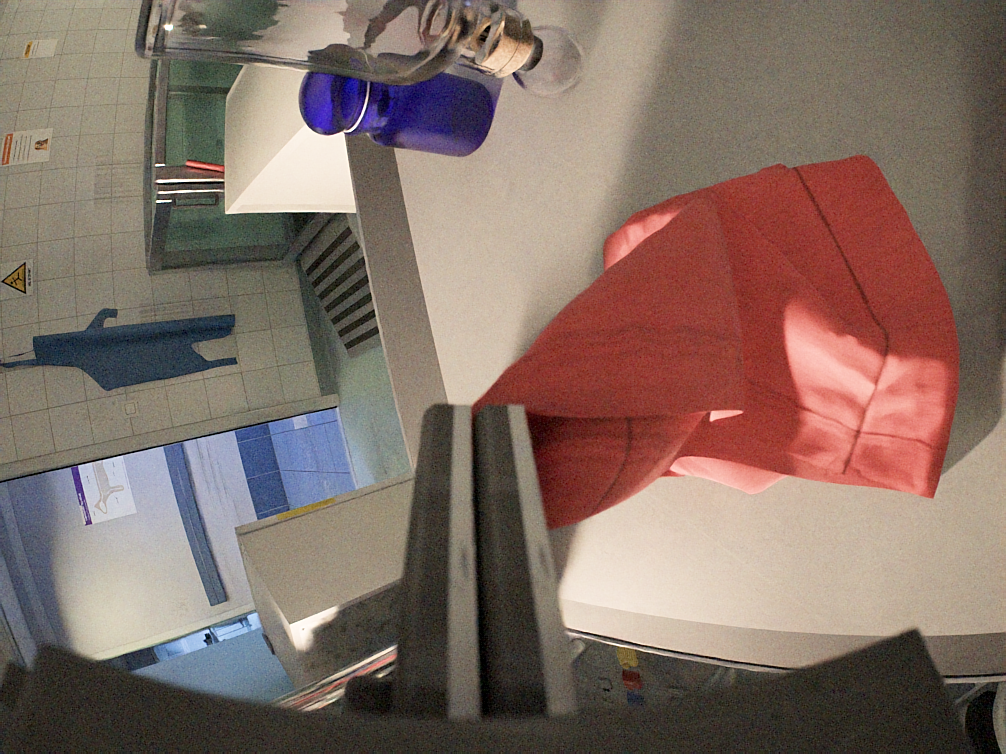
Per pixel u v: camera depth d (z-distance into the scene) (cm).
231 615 321.8
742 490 24.3
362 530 134.4
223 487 342.5
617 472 11.9
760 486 22.1
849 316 17.8
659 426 13.1
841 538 20.3
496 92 32.3
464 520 6.4
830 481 19.9
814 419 19.7
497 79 32.0
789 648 22.8
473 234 36.6
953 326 14.7
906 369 15.6
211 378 208.1
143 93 190.1
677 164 23.9
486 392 10.8
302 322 245.5
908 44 13.7
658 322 13.6
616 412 11.2
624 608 31.6
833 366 17.9
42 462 144.8
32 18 134.5
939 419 15.8
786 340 19.5
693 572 27.2
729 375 15.2
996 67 10.9
